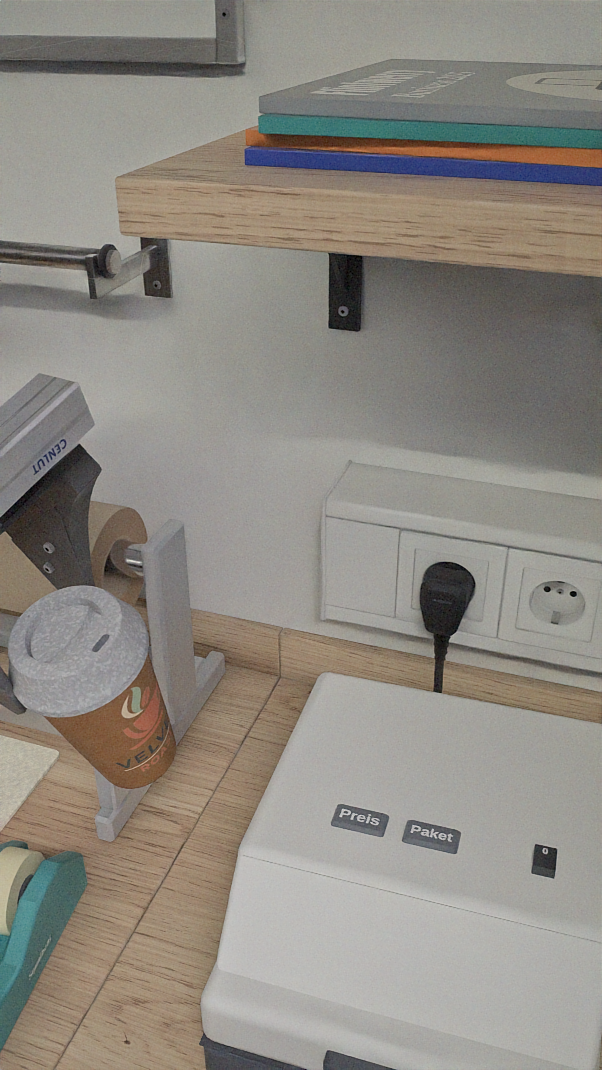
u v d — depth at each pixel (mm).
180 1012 611
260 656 894
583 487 723
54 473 463
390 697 617
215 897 687
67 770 796
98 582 742
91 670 480
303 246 389
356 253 384
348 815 527
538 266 362
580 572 676
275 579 864
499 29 592
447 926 479
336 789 548
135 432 836
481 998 468
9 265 795
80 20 662
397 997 477
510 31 590
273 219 388
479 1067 453
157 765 561
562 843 513
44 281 791
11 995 591
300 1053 480
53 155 733
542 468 726
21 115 725
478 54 602
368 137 398
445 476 751
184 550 764
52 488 481
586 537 671
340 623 864
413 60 568
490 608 716
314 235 385
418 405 735
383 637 856
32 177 748
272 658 891
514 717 600
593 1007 457
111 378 816
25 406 408
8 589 752
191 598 909
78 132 717
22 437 395
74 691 481
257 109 665
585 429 700
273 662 893
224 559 872
